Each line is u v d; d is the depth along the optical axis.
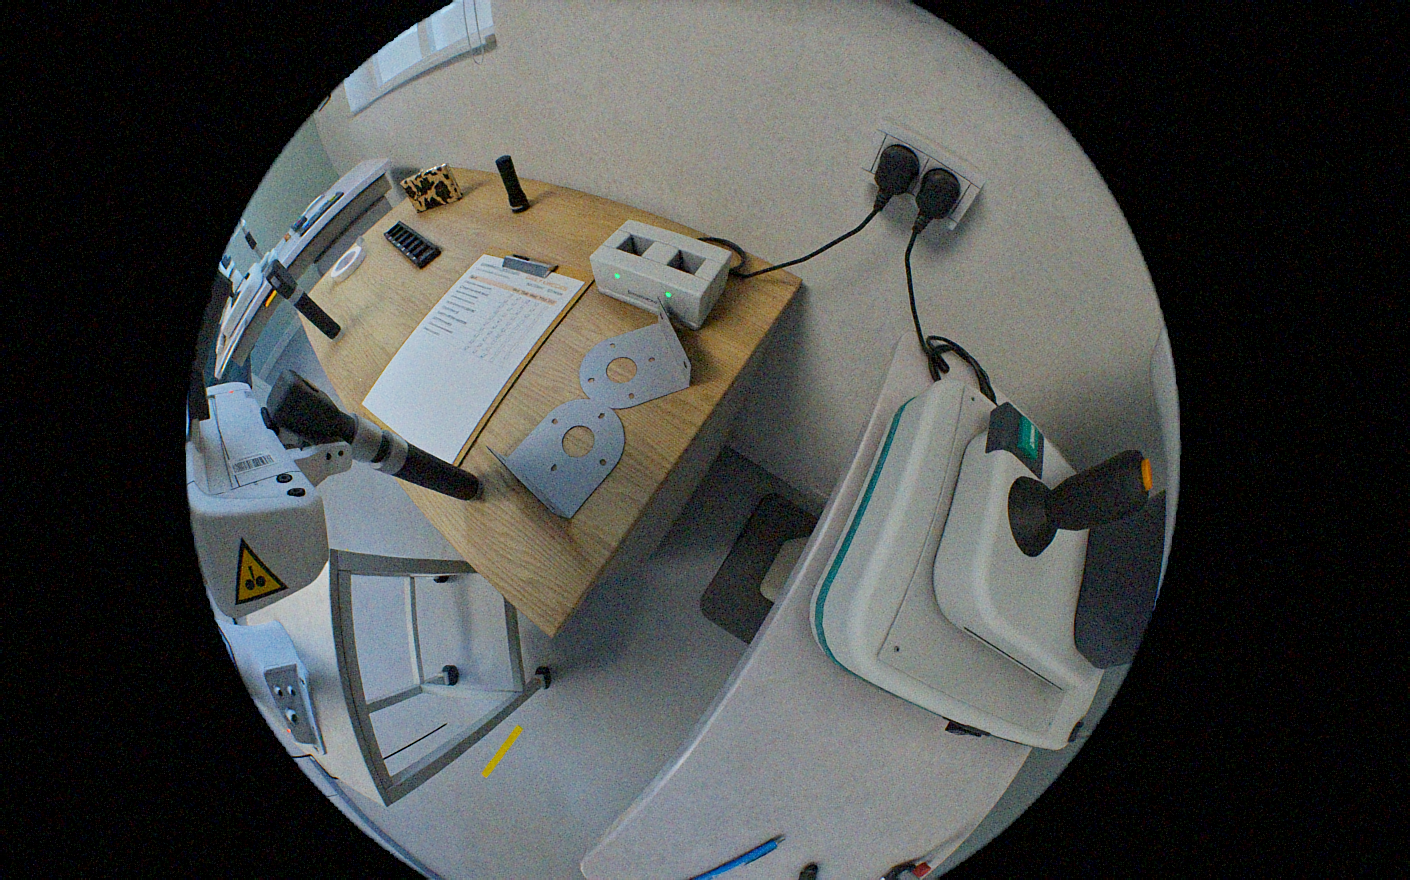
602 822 0.672
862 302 0.410
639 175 0.429
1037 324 0.251
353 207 0.570
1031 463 0.148
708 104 0.282
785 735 0.209
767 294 0.409
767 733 0.210
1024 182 0.151
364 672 0.773
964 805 0.151
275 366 1.248
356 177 0.521
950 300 0.319
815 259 0.400
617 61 0.260
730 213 0.413
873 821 0.167
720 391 0.356
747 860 0.153
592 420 0.338
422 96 0.374
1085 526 0.093
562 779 0.728
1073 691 0.123
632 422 0.341
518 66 0.291
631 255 0.345
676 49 0.225
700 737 0.209
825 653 0.214
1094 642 0.085
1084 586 0.114
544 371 0.361
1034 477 0.146
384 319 0.394
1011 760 0.163
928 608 0.165
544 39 0.237
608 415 0.341
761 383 0.726
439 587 0.923
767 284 0.416
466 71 0.305
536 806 0.676
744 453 1.088
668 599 0.949
